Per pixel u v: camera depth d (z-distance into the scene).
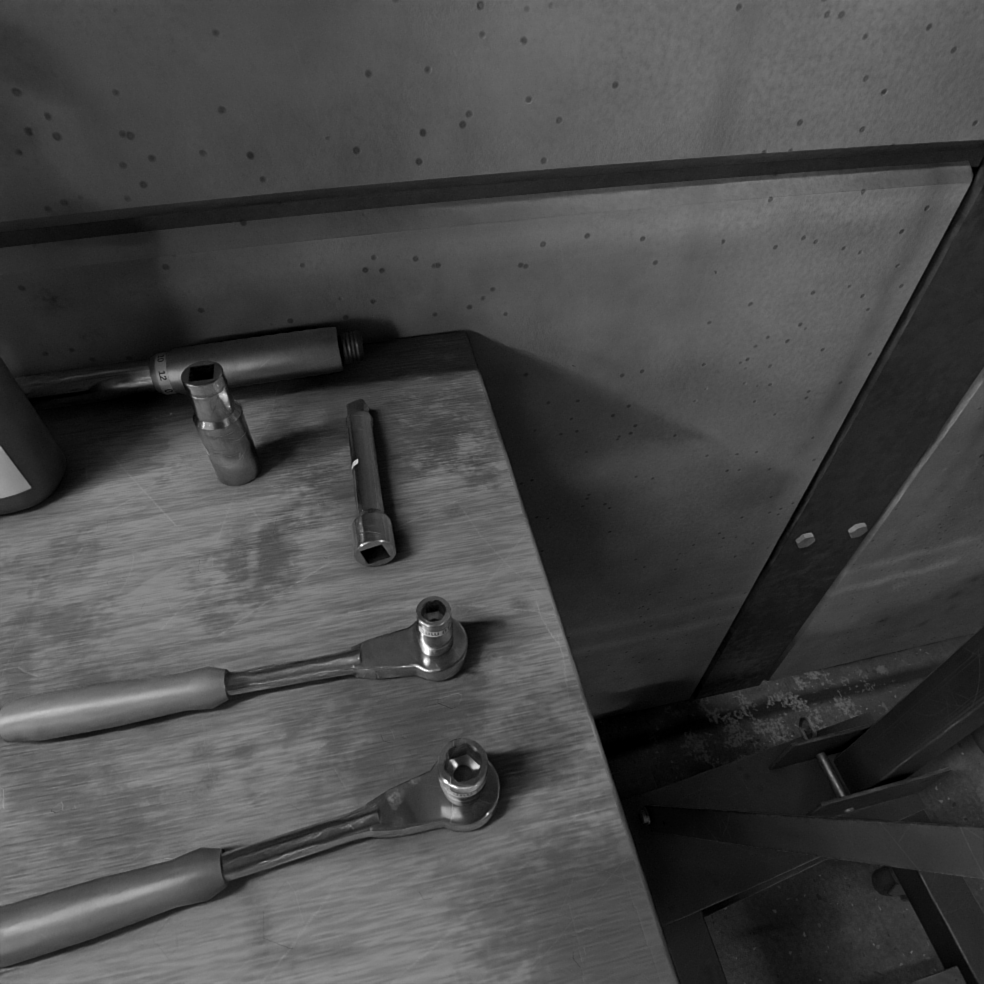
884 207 0.526
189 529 0.391
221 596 0.362
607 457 0.680
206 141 0.387
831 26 0.414
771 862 0.906
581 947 0.259
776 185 0.498
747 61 0.420
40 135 0.365
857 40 0.424
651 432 0.667
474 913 0.267
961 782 1.169
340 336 0.466
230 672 0.318
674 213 0.490
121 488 0.411
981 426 0.790
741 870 0.899
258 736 0.312
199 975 0.251
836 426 0.726
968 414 0.765
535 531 0.748
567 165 0.446
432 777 0.288
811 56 0.425
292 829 0.286
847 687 1.286
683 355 0.598
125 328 0.463
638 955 0.258
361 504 0.382
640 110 0.429
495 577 0.372
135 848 0.280
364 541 0.360
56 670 0.332
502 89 0.402
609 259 0.508
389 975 0.253
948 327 0.647
